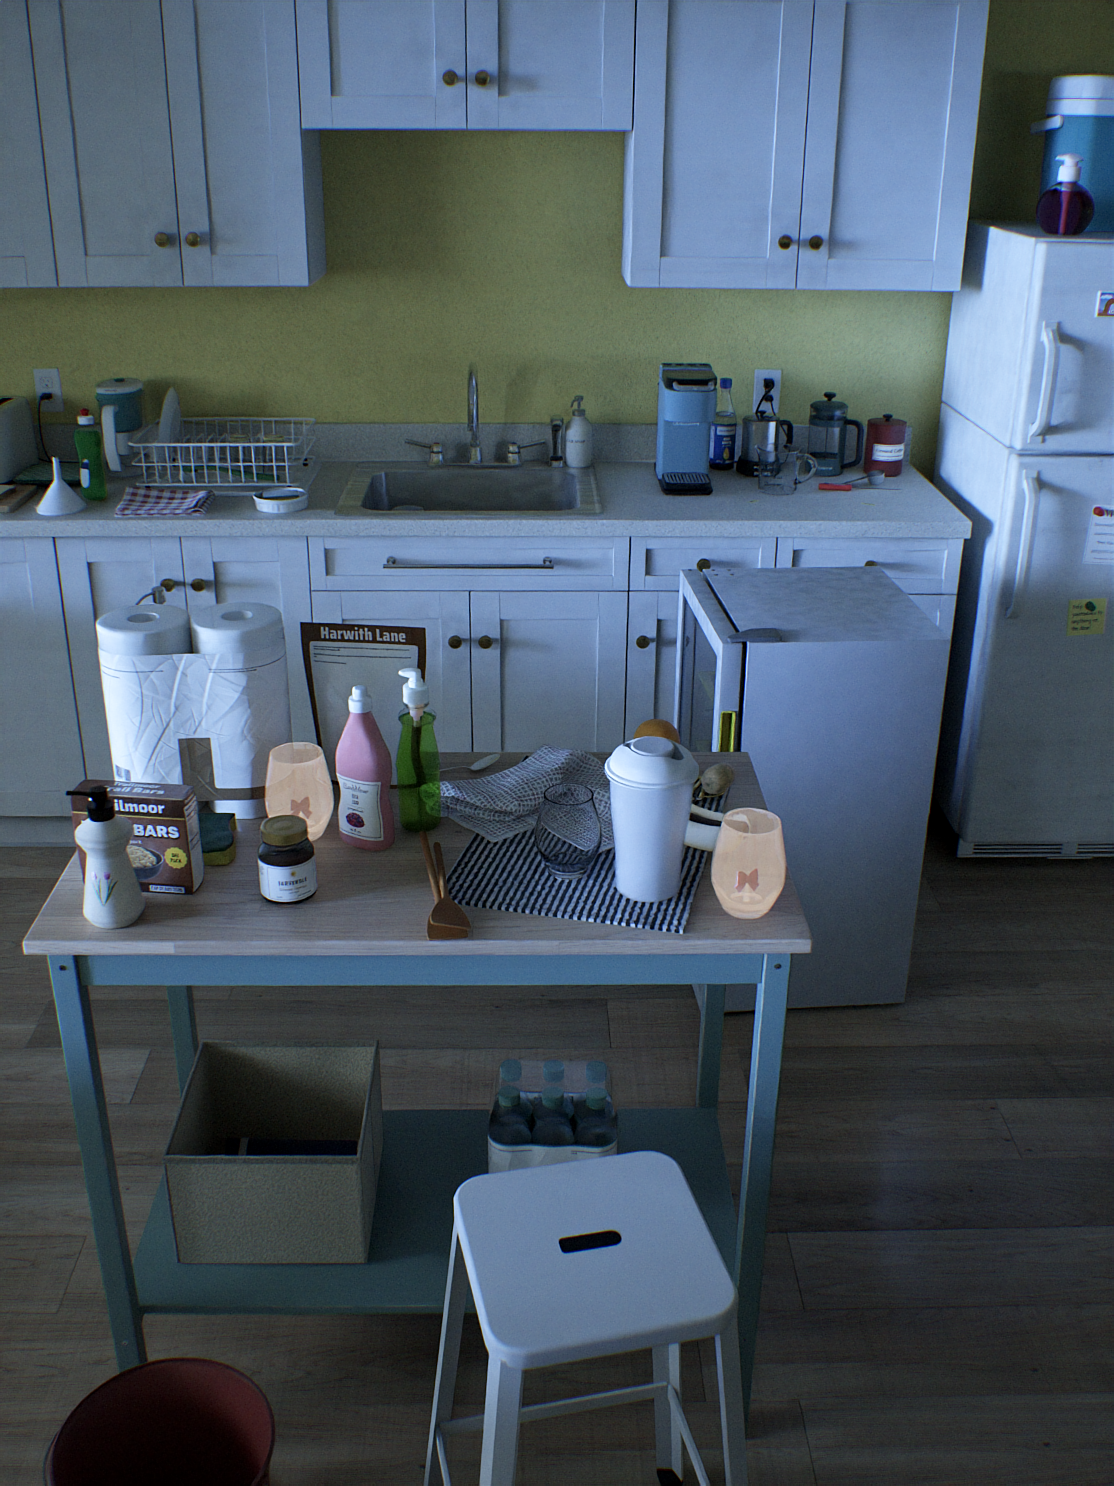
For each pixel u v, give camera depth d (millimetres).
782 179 3313
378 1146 2264
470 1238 1581
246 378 3791
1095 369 3147
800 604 2953
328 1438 2094
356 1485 2021
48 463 3703
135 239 3345
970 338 3544
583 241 3667
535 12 3166
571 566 3425
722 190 3329
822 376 3819
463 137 3559
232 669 1905
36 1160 2644
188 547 3380
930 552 3430
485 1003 3130
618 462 3869
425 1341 2266
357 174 3589
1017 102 3547
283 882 1768
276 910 1776
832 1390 2181
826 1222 2518
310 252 3406
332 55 3193
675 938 1725
